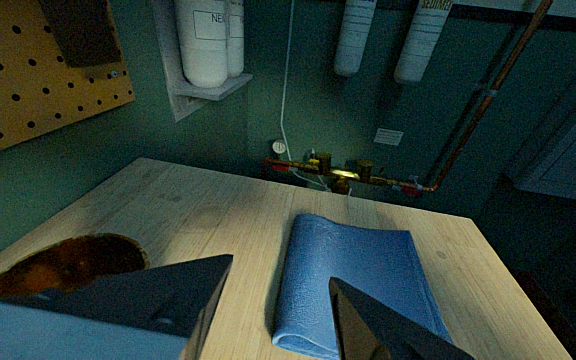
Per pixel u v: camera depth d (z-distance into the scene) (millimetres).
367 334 71
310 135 980
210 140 659
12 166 225
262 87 902
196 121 561
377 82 823
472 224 333
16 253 224
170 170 364
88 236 135
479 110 744
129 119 357
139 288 63
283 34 790
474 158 915
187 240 258
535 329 216
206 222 283
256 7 761
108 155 331
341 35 683
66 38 189
